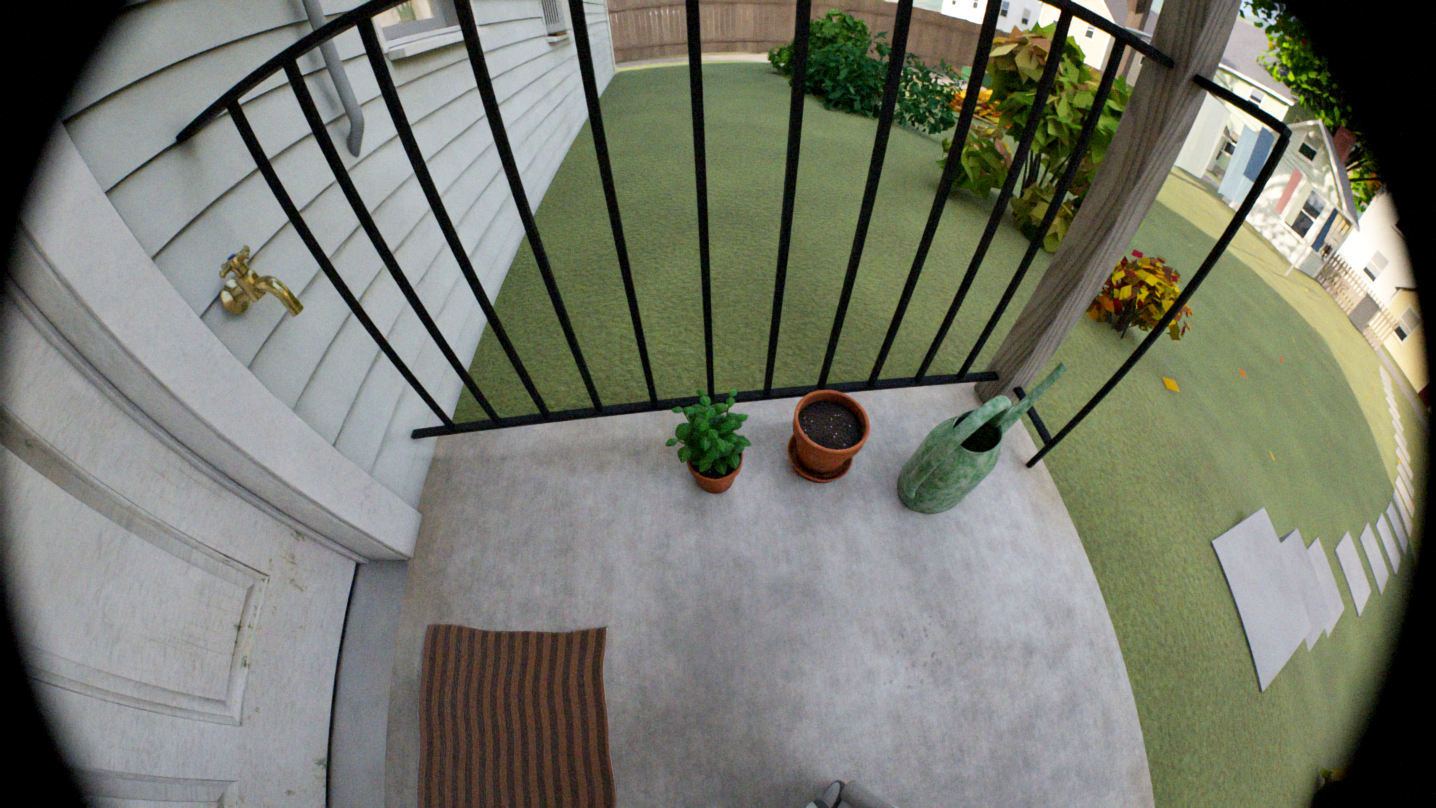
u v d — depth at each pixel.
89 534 0.173
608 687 0.640
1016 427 0.914
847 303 0.672
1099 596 0.649
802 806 0.514
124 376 0.217
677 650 0.677
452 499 0.862
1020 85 1.195
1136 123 0.356
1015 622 0.652
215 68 0.221
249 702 0.381
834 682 0.631
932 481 0.713
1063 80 1.039
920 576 0.727
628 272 0.584
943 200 0.508
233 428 0.372
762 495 0.846
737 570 0.758
